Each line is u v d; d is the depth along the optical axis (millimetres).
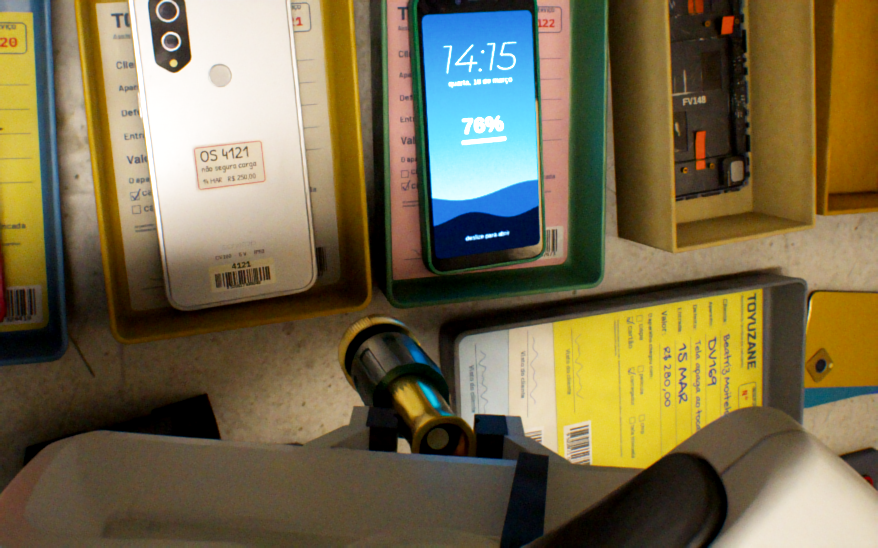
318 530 187
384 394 281
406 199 446
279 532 187
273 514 189
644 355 507
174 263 404
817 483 90
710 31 489
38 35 378
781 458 93
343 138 423
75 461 206
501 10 438
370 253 449
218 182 405
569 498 200
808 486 89
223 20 396
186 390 428
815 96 477
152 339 389
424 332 465
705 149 498
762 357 538
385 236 419
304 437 451
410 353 290
